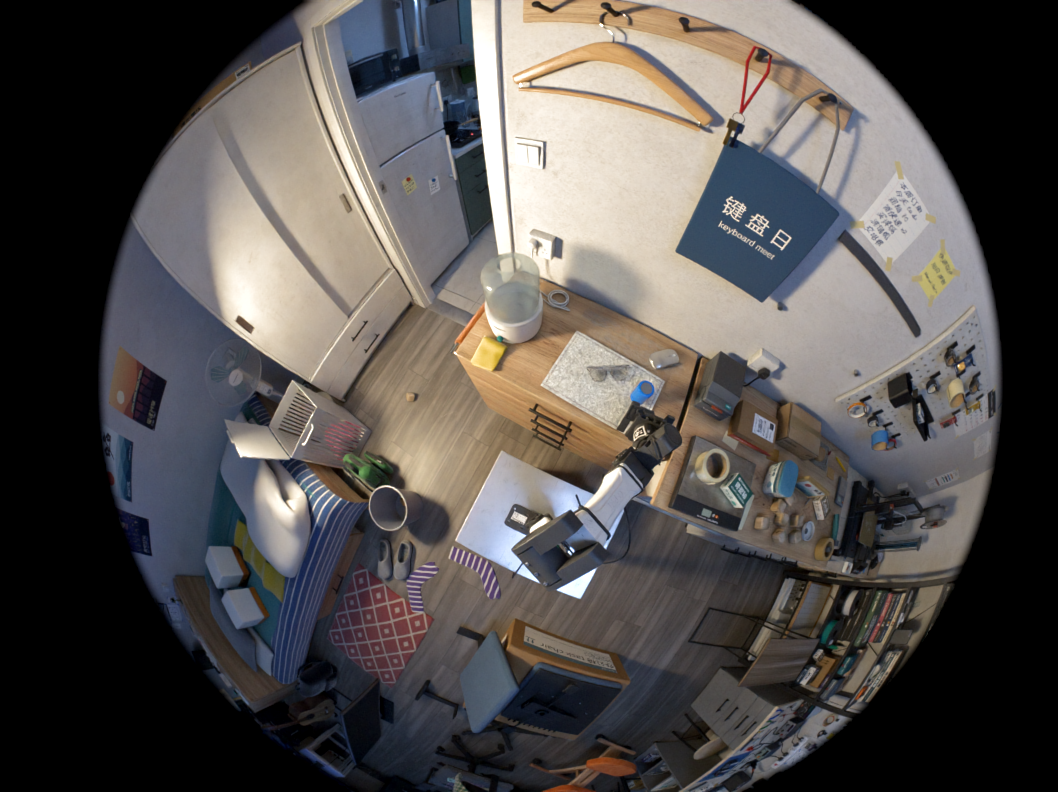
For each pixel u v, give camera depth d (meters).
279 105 0.288
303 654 0.691
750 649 1.000
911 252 0.170
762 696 0.495
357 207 1.057
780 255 0.436
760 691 0.559
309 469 1.087
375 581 1.231
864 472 0.801
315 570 0.891
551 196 0.693
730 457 0.777
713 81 0.235
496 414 1.661
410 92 0.769
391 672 0.957
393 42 0.605
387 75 0.661
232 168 0.293
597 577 1.336
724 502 0.725
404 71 0.776
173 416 0.508
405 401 1.666
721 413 0.790
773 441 0.770
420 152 1.134
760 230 0.423
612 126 0.434
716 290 0.690
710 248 0.540
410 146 1.063
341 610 1.101
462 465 1.545
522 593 1.291
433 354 1.788
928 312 0.194
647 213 0.605
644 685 1.013
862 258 0.302
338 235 1.058
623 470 0.492
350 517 1.130
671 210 0.561
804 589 0.964
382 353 1.781
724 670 0.938
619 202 0.616
